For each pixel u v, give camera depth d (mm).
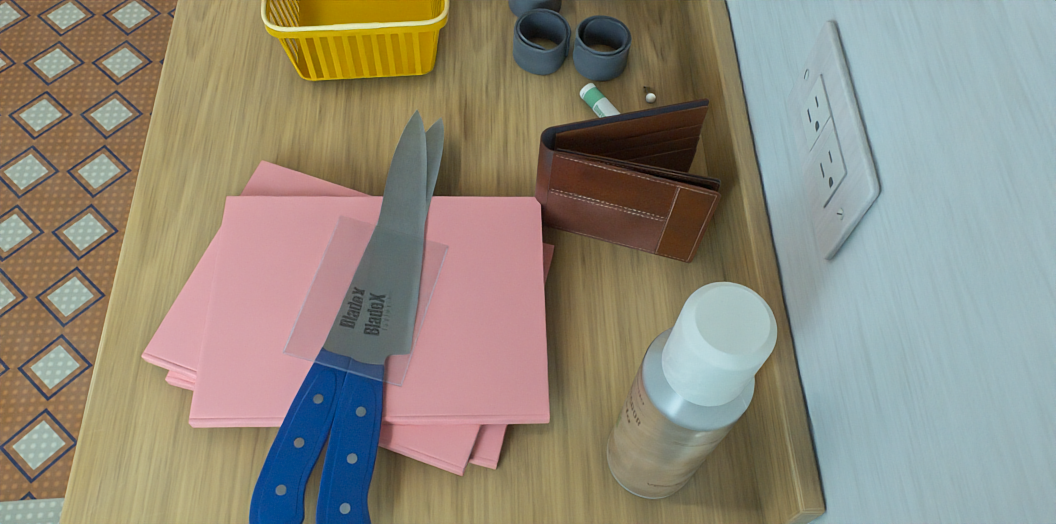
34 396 1380
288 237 604
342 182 662
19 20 1761
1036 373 307
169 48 718
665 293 629
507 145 687
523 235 615
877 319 430
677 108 597
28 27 1753
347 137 683
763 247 570
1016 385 319
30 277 1481
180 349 569
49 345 1423
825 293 494
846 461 467
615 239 641
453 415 548
